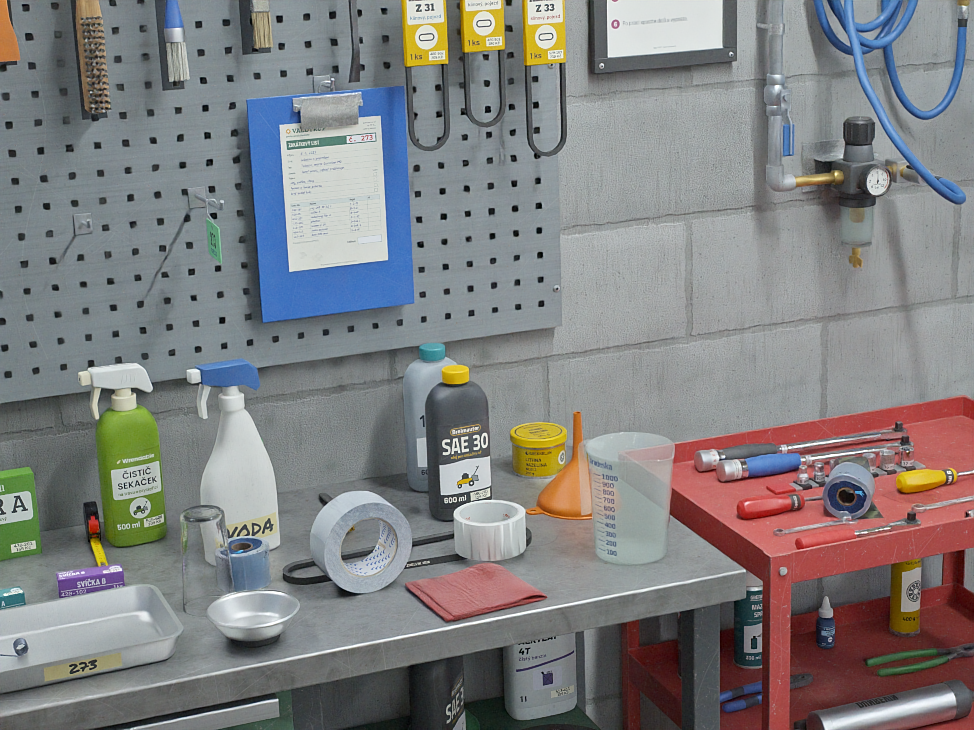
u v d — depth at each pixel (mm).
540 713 2854
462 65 2666
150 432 2529
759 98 2881
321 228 2624
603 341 2892
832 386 3070
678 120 2839
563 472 2628
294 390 2726
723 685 2935
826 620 3036
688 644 2485
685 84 2831
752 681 2945
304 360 2693
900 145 2672
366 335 2718
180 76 2466
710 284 2934
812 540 2554
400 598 2352
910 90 2979
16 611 2278
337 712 2887
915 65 2974
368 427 2783
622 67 2764
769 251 2960
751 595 2950
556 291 2811
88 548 2554
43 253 2516
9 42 2389
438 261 2730
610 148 2809
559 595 2343
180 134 2567
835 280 3018
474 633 2277
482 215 2737
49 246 2516
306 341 2686
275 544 2524
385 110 2615
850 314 3048
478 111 2693
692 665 2482
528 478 2761
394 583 2399
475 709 2896
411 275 2694
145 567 2481
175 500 2700
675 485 2840
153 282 2581
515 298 2791
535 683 2836
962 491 2773
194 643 2244
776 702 2531
